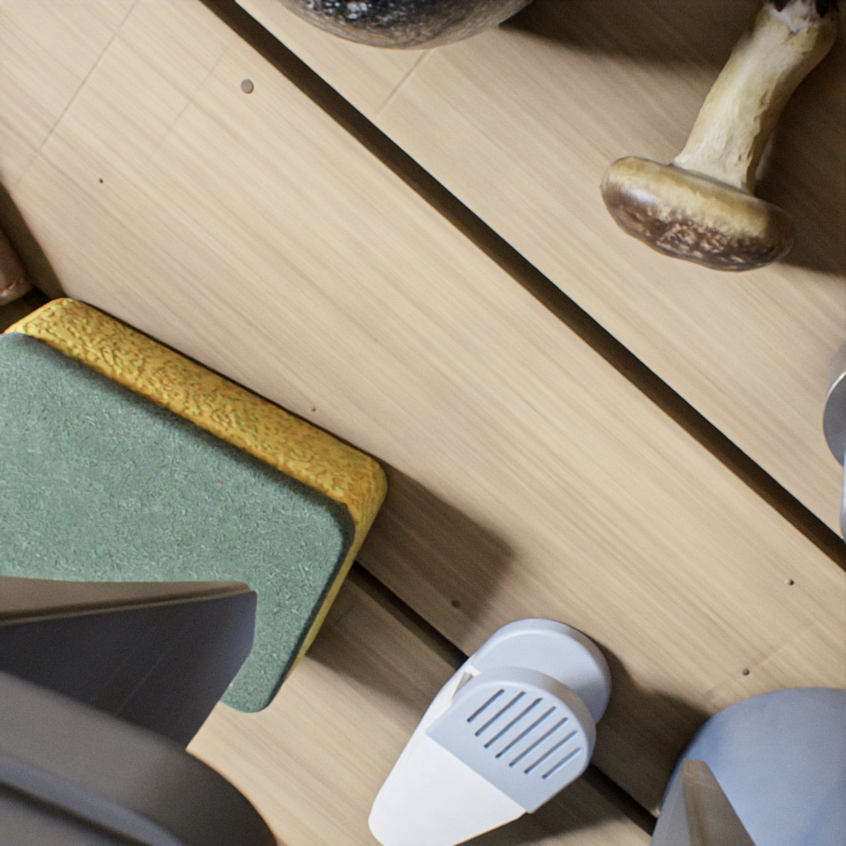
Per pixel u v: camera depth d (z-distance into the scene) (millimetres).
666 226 269
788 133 285
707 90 286
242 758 398
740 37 270
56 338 331
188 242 335
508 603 352
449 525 347
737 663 340
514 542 344
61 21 320
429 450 340
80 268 346
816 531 326
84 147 332
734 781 310
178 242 335
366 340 332
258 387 346
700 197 264
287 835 406
